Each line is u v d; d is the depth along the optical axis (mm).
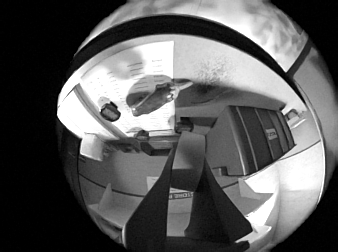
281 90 171
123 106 153
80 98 62
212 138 303
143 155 479
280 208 383
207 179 58
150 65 99
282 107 240
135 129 250
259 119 213
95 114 133
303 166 340
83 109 85
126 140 321
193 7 51
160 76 121
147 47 73
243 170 149
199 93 171
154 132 291
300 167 373
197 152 59
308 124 345
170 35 67
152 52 82
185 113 225
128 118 194
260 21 55
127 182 363
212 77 140
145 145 376
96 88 82
